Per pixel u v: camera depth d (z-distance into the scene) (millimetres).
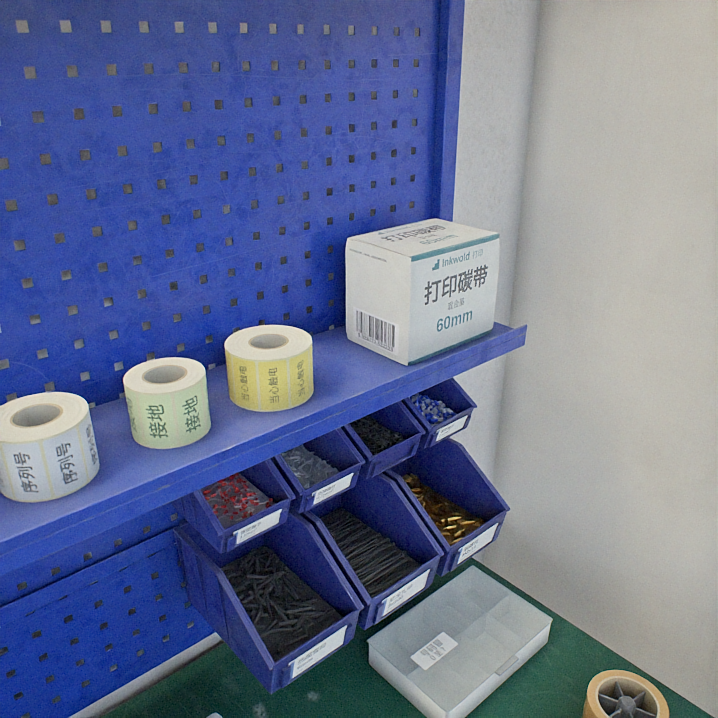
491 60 1044
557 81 1093
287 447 686
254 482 842
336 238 888
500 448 1426
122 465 628
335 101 817
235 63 714
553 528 1374
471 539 946
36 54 585
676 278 1035
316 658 794
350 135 849
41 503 575
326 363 832
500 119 1103
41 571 752
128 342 736
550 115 1120
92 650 835
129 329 732
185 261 751
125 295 716
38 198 626
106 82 633
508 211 1197
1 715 775
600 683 901
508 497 1448
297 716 914
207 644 1037
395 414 946
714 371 1029
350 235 903
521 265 1253
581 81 1062
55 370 690
